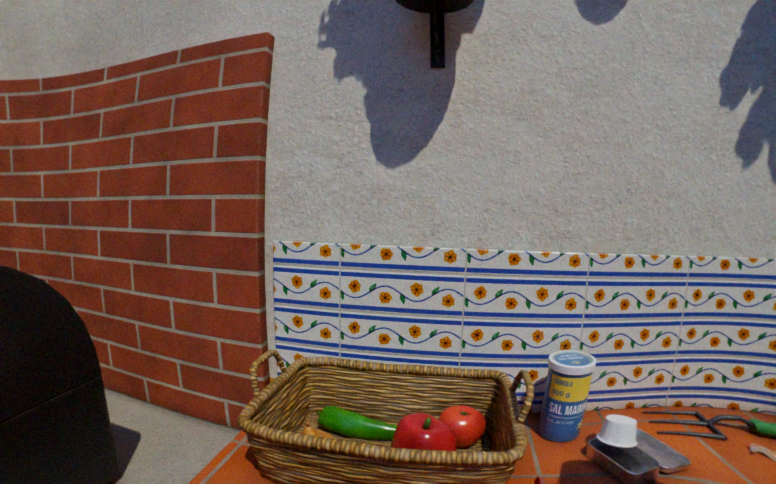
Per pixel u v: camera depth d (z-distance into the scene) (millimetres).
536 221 613
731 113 534
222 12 680
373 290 652
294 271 673
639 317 578
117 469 494
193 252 687
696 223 560
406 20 623
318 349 677
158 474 524
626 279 579
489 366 629
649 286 572
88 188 732
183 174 680
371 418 610
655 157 567
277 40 664
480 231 630
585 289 593
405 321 647
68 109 732
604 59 569
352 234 666
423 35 620
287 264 675
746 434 494
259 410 468
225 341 690
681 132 554
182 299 700
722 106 536
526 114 603
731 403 555
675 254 572
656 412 558
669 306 566
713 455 447
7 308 357
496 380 578
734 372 550
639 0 547
